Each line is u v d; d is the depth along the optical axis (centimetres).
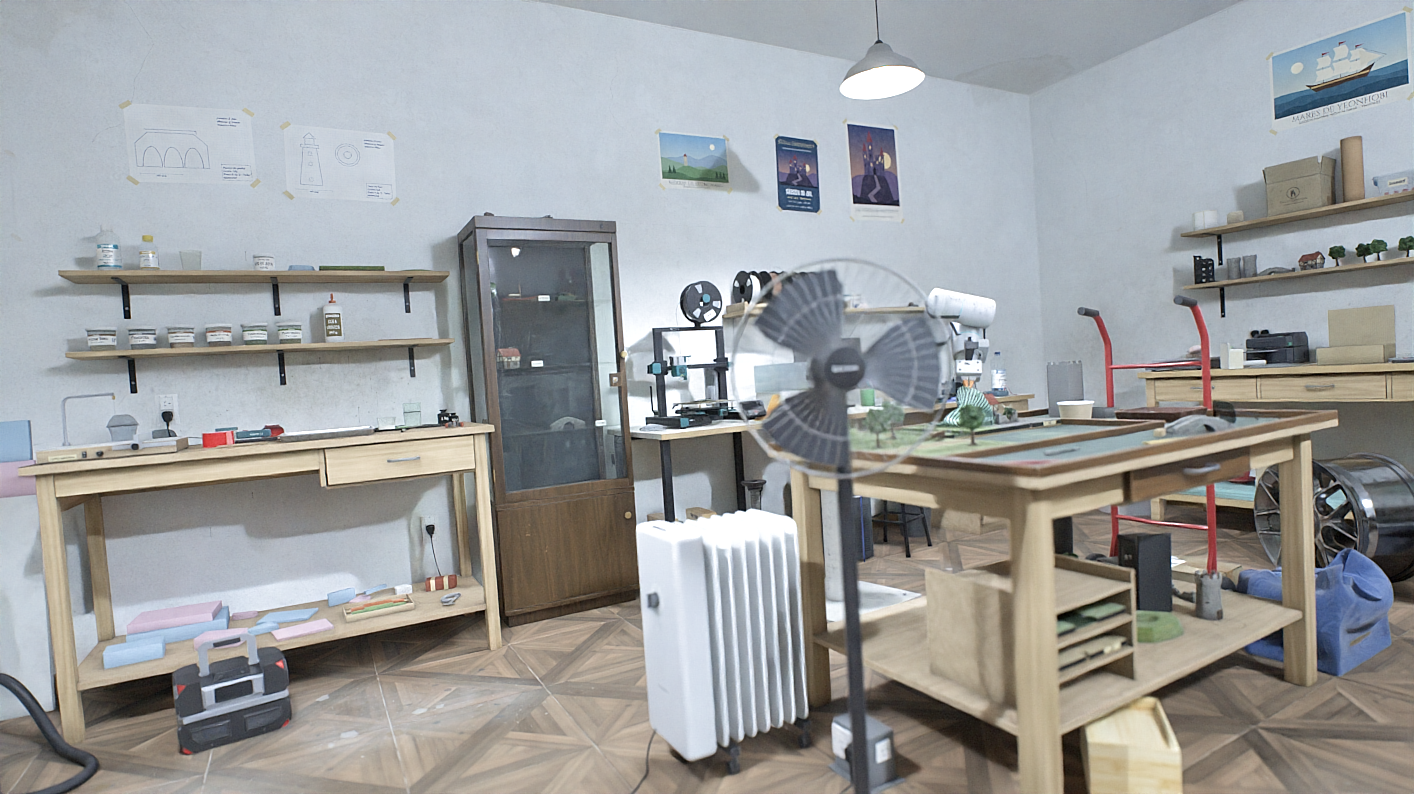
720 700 179.0
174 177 276.0
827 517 305.5
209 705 209.0
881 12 380.4
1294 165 360.6
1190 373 372.5
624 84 365.8
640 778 181.4
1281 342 364.6
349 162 305.6
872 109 443.8
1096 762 155.3
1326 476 301.0
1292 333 367.8
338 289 303.8
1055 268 506.2
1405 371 299.3
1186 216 428.0
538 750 198.7
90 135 263.6
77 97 261.7
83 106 262.5
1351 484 266.7
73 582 261.1
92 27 263.6
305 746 208.6
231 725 212.5
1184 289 432.3
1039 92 505.8
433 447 266.0
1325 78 363.0
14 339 253.3
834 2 366.7
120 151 268.0
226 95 284.3
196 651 242.5
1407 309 342.4
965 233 482.0
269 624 261.4
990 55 442.6
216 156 282.6
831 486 202.6
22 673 239.9
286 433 267.9
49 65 257.6
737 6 363.6
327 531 301.6
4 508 243.5
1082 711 155.5
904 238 455.9
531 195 343.1
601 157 359.8
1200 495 379.0
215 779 192.4
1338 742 172.9
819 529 213.6
